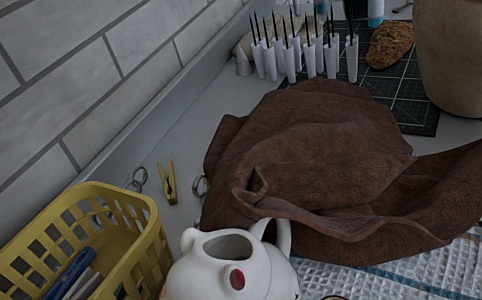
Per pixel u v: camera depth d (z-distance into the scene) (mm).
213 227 272
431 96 466
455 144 421
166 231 413
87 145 449
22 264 376
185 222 417
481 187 318
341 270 335
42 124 395
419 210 326
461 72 396
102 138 468
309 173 369
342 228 299
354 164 360
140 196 351
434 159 396
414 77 526
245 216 252
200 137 530
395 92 509
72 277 372
